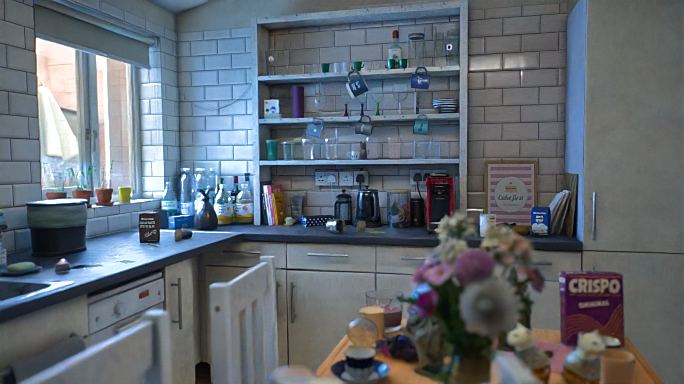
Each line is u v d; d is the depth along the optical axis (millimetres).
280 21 3098
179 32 3515
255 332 1542
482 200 3078
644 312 2400
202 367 3314
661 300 2380
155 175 3393
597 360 1174
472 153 3076
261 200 3245
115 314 1881
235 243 2898
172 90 3466
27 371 1429
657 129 2342
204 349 3010
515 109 3002
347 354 1328
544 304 2508
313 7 3273
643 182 2369
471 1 3034
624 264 2409
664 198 2352
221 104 3462
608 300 1503
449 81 3089
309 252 2792
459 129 3087
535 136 2983
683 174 2327
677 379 2383
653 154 2352
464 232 1160
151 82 3360
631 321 2416
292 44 3314
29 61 2352
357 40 3208
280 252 2834
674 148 2330
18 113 2298
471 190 3091
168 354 1048
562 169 2958
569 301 1517
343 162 3053
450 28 3065
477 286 976
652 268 2381
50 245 2181
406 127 3164
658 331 2390
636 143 2367
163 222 3082
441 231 1128
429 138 3134
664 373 2395
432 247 2626
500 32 2997
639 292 2401
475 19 3030
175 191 3514
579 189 2523
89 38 2796
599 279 1501
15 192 2285
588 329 1501
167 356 1044
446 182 2751
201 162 3524
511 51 2990
